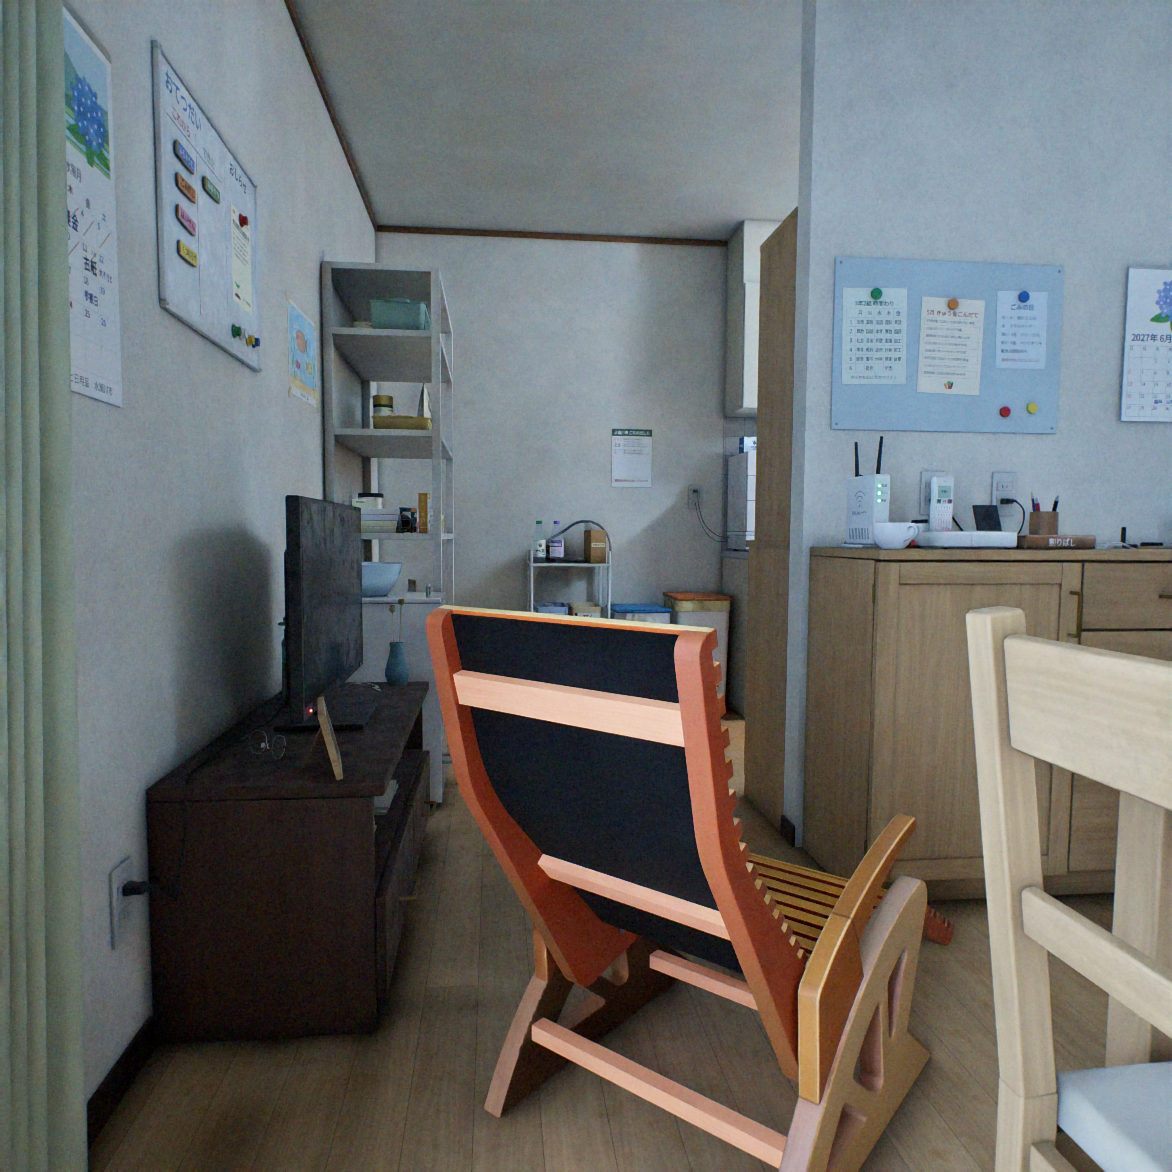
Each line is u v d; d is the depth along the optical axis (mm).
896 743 2061
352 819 1535
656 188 3913
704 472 4694
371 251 4283
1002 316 2457
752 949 1024
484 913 2066
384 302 3102
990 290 2448
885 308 2417
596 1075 1450
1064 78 2431
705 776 924
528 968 1806
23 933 926
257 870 1523
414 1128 1318
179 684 1660
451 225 4398
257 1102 1376
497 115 3239
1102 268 2486
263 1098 1386
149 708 1515
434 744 2832
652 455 4656
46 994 1019
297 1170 1230
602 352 4585
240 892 1523
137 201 1468
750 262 4313
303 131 2754
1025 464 2506
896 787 2070
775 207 4131
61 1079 1034
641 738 977
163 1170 1228
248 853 1519
